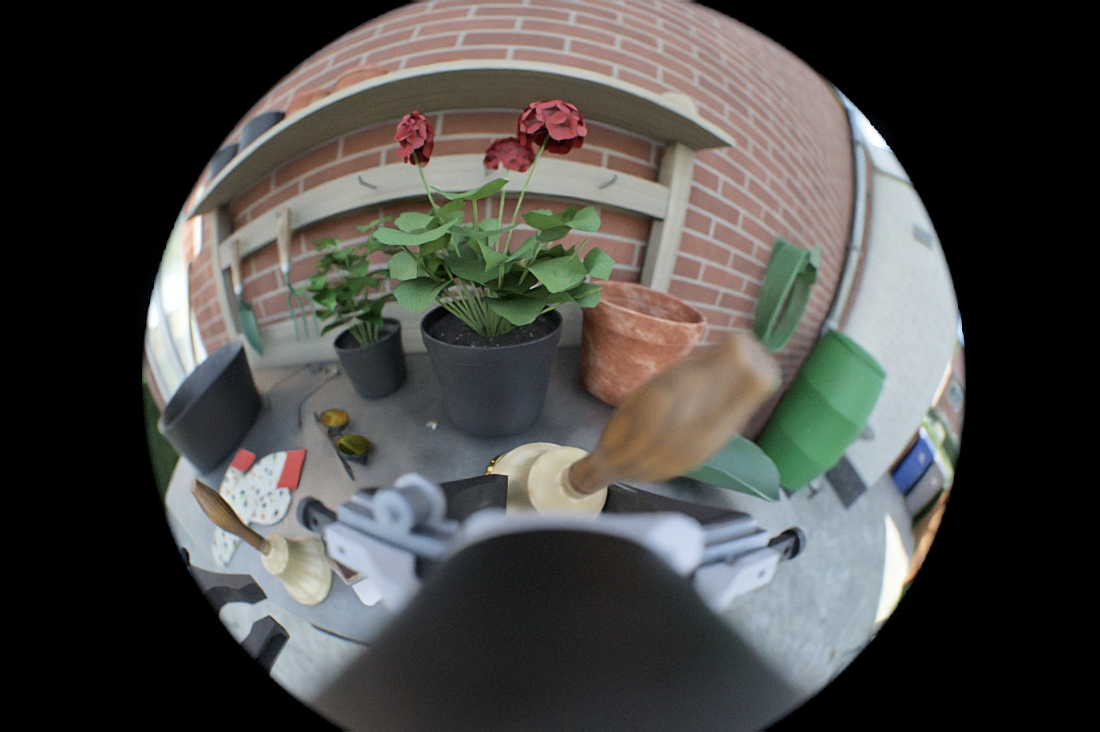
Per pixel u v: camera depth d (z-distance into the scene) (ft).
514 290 0.610
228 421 0.475
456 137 0.873
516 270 0.686
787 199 1.297
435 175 0.885
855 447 2.829
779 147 0.887
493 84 0.506
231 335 0.789
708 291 1.913
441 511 0.194
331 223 0.938
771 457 2.860
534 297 0.579
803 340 2.819
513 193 1.202
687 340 0.941
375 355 0.948
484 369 0.742
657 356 0.995
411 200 1.062
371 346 0.906
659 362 1.017
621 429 0.185
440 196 1.103
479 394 0.813
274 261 0.857
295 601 0.227
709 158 1.112
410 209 1.097
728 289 1.934
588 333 1.157
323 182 0.721
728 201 1.363
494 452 0.937
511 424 0.960
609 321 0.982
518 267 0.635
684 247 1.614
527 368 0.808
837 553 1.826
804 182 1.106
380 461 0.800
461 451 0.917
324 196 0.697
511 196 1.212
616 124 0.900
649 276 1.569
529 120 0.366
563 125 0.371
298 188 0.637
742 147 0.994
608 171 1.046
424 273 0.735
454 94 0.542
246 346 0.927
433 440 0.939
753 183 1.228
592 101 0.665
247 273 0.747
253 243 0.570
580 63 0.581
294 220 0.680
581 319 1.626
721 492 0.828
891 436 1.656
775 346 2.240
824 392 1.940
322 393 1.037
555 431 1.067
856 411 1.481
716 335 2.271
